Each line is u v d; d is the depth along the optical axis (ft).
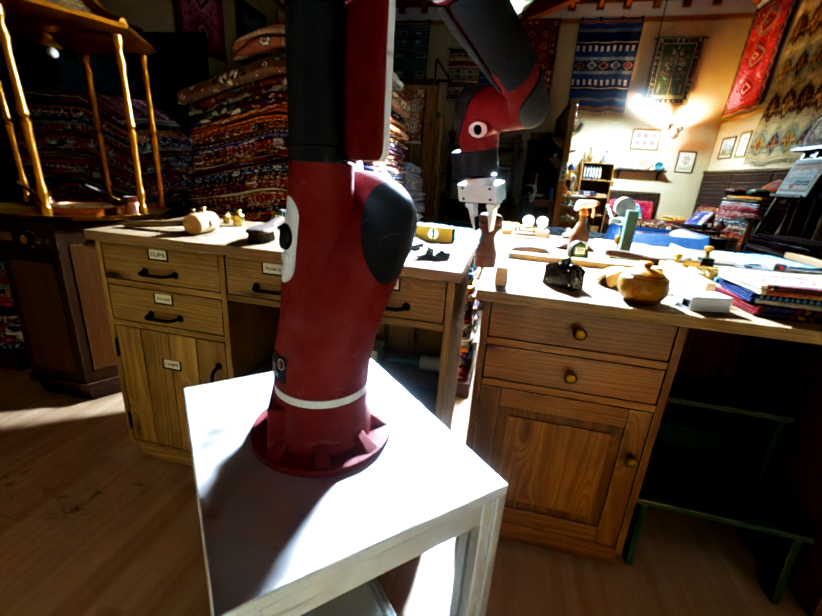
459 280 3.317
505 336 3.471
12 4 4.470
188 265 3.953
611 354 3.309
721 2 23.756
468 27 1.937
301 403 1.775
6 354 6.797
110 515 4.224
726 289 3.551
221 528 1.480
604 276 3.691
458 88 28.099
